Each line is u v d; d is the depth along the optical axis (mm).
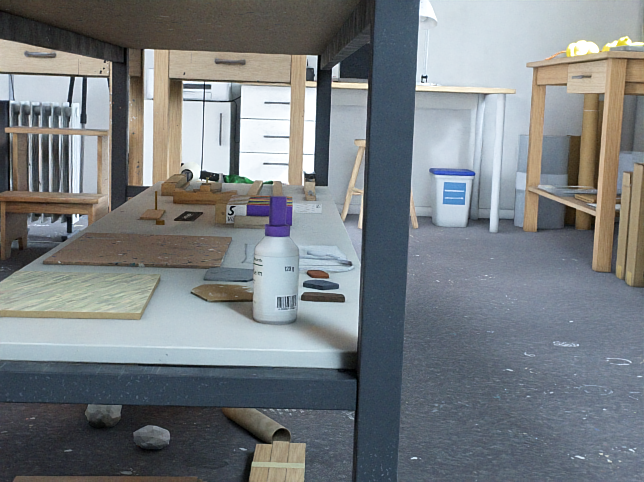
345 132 5981
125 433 2027
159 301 1195
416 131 5994
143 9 1483
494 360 2709
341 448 1984
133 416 2135
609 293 3753
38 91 5893
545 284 3894
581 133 6026
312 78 5405
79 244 1579
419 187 6039
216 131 5450
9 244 4049
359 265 1506
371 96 919
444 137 6004
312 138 5302
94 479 1736
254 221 1881
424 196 6048
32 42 1804
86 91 5469
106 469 1832
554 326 3155
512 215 6071
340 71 5648
